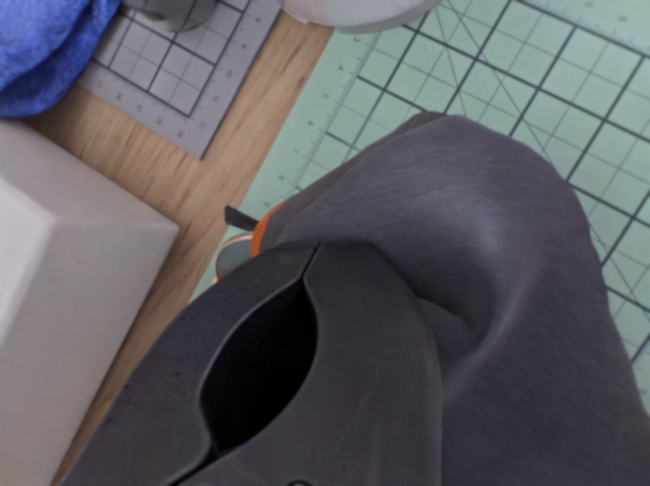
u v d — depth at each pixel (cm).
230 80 21.1
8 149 18.3
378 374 9.2
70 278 16.5
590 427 16.4
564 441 17.0
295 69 20.6
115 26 22.8
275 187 20.5
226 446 10.6
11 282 14.8
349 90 19.6
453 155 14.4
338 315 10.8
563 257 15.0
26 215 14.7
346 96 19.7
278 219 17.0
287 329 12.8
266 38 20.9
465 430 18.2
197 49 21.6
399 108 19.1
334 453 8.0
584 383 16.2
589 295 15.4
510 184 13.8
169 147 22.2
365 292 11.7
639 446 15.9
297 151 20.2
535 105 17.7
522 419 17.6
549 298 16.1
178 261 22.1
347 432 8.2
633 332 16.8
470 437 18.2
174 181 22.1
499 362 17.4
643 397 16.7
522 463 17.7
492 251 13.5
